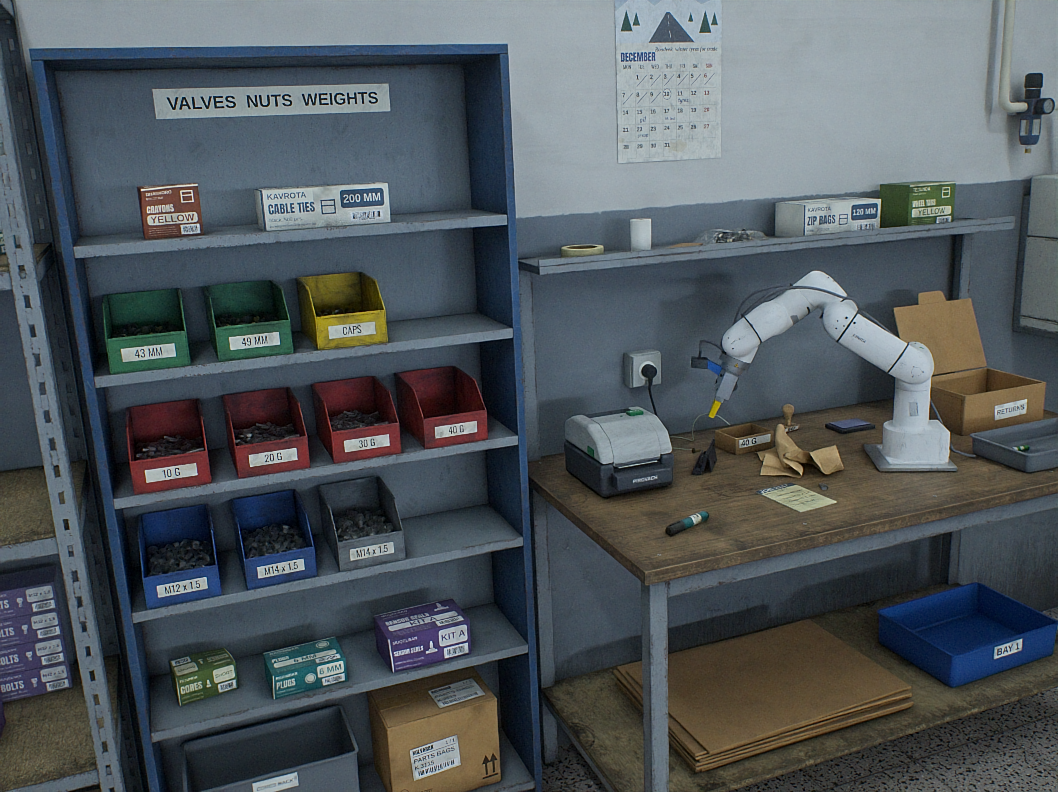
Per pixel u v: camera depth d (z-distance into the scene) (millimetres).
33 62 1726
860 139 2719
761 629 2890
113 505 1940
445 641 2297
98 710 1825
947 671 2549
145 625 2266
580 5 2343
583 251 2324
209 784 2381
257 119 2116
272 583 2102
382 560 2183
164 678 2286
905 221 2656
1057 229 2869
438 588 2521
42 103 1745
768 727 2321
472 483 2492
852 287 2819
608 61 2400
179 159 2076
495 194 2163
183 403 2177
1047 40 2883
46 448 1693
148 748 2074
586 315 2528
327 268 2240
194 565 2117
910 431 2337
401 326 2250
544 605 2579
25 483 2001
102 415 1967
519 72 2325
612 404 2614
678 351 2653
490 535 2313
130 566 2176
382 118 2212
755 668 2575
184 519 2234
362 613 2459
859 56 2659
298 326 2245
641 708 2488
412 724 2320
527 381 2458
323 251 2228
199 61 1895
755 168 2616
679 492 2256
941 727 2798
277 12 2102
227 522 2283
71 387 2101
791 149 2644
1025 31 2846
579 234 2472
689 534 2021
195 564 2119
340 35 2159
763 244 2454
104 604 2227
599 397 2595
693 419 2718
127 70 2004
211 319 2008
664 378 2655
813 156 2675
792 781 2597
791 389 2819
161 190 1890
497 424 2327
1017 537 3297
